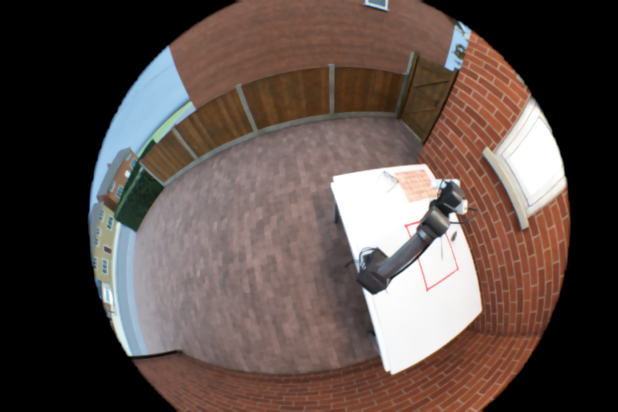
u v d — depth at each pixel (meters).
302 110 2.266
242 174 2.081
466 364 0.359
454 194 0.241
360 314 1.345
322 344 1.219
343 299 1.413
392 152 2.217
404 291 0.731
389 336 0.632
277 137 2.417
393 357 0.571
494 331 0.407
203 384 0.415
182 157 1.933
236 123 2.005
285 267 1.545
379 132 2.449
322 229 1.708
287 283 1.479
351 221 0.899
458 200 0.238
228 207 1.850
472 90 0.329
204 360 0.927
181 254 1.560
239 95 1.508
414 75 1.539
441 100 1.368
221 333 1.182
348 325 1.302
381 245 0.840
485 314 0.588
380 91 2.069
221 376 0.723
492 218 0.597
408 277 0.761
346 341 1.229
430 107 1.713
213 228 1.728
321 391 0.710
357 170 2.040
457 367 0.399
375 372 0.856
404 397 0.396
